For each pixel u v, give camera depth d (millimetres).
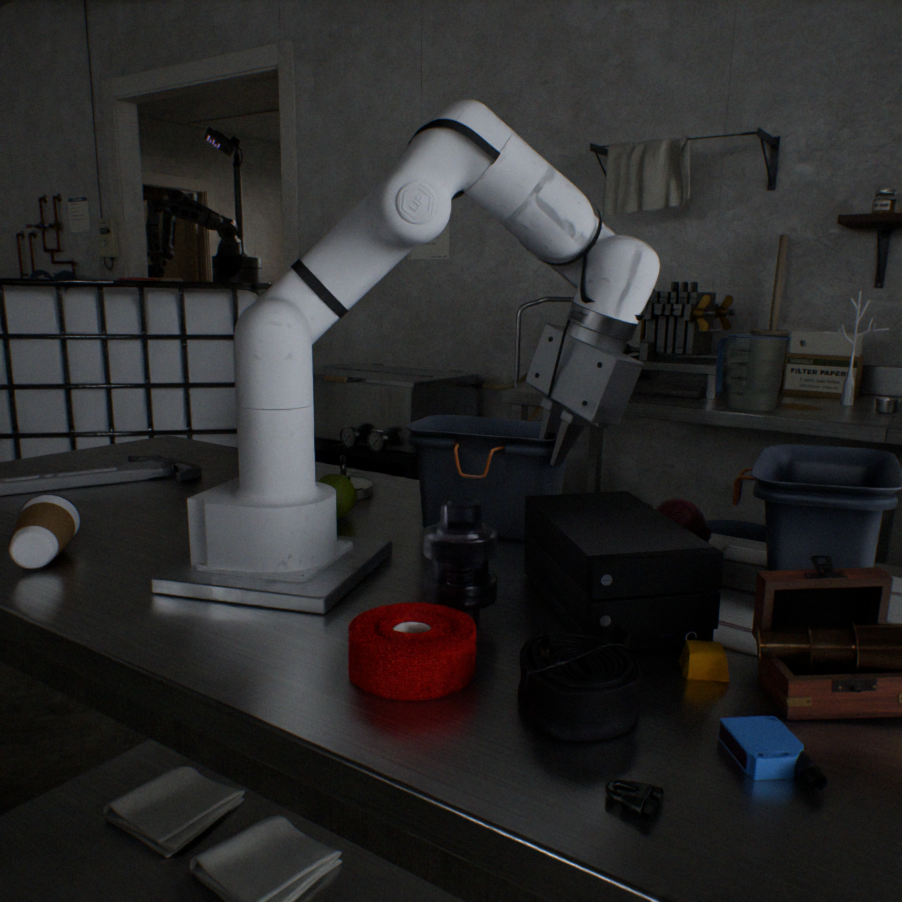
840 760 550
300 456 836
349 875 1317
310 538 835
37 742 2068
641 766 539
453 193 825
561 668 616
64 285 3300
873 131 2342
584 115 2820
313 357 3752
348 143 3421
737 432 2713
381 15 3218
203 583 806
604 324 876
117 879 1299
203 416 3565
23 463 1403
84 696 840
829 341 2327
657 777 527
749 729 557
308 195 3597
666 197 2516
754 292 2605
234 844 1337
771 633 625
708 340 2409
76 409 3440
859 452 893
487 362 3221
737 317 2648
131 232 4403
